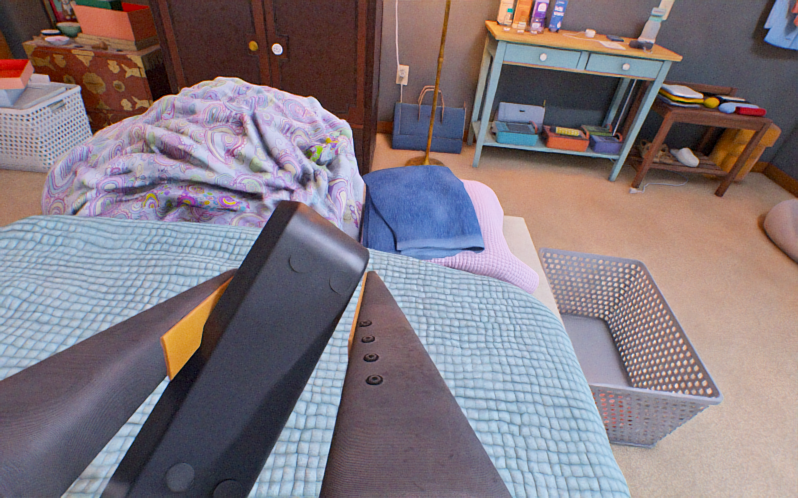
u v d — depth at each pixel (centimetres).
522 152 282.3
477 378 54.7
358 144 211.0
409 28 242.7
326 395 49.9
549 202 230.0
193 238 70.2
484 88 264.0
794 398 139.2
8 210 174.3
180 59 185.7
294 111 87.0
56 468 8.5
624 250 199.7
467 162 260.2
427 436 8.4
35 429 8.3
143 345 11.7
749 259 205.2
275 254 15.4
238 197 84.7
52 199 85.3
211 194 82.6
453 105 271.1
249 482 14.4
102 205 83.8
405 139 260.3
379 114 275.5
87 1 202.0
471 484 7.2
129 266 64.4
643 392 99.0
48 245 66.2
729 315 169.7
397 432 8.4
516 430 49.7
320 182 84.0
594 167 275.0
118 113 224.8
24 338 52.3
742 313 171.6
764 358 152.5
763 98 265.9
